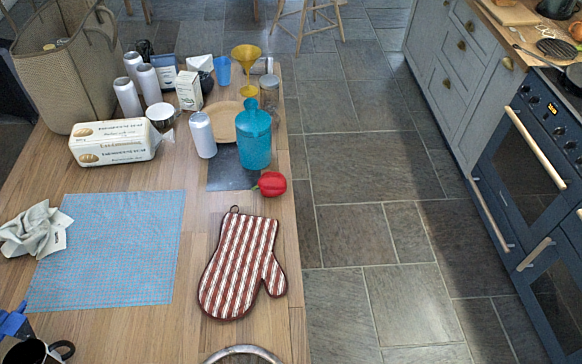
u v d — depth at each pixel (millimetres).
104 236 1077
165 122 1337
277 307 955
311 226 2204
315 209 2287
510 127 1860
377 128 2774
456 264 2063
